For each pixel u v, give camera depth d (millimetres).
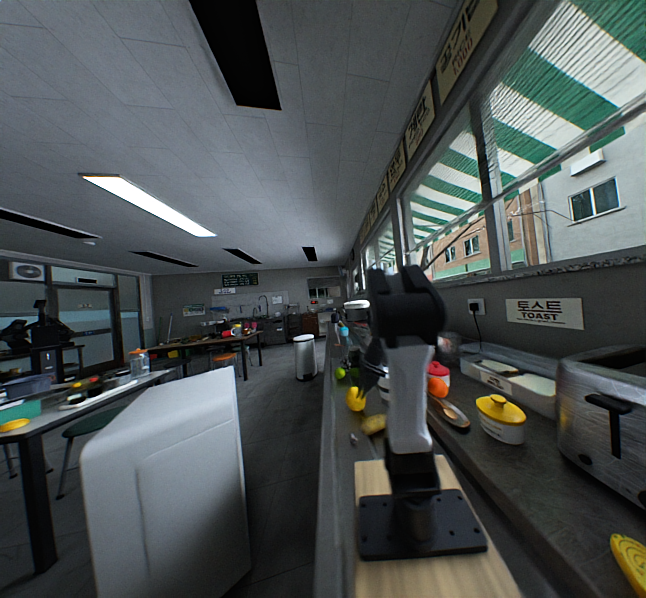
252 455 1235
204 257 3809
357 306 2256
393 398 228
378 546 218
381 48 849
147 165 1380
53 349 2256
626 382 212
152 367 3691
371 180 1831
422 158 1095
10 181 1368
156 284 4829
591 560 171
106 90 895
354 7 715
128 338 4642
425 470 235
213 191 1765
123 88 896
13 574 670
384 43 832
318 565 222
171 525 520
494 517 251
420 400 213
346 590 198
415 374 202
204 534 569
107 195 1657
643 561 155
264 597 596
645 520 193
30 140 1086
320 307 5735
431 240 1137
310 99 1044
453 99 816
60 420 759
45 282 2912
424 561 205
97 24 683
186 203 1910
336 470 352
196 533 556
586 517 206
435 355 836
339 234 3239
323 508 288
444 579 189
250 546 742
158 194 1723
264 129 1197
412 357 197
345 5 708
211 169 1489
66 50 739
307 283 5695
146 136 1156
